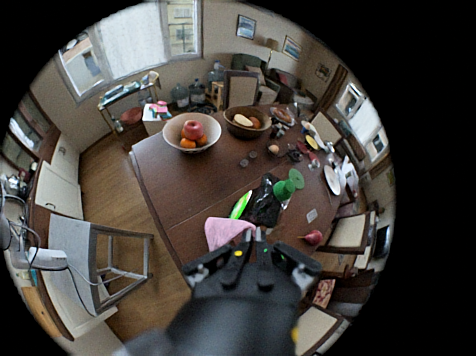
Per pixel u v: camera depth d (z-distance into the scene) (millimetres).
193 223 398
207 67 1267
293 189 142
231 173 454
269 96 1409
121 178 1315
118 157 1422
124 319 775
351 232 310
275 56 1015
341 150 1416
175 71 1182
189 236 385
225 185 439
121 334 668
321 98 1454
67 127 916
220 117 566
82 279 279
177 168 463
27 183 376
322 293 466
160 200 424
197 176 451
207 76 1447
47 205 529
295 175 445
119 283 936
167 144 504
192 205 417
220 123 548
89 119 1115
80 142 1292
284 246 92
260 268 73
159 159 479
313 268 51
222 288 71
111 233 494
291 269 74
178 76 1286
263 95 1360
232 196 425
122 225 1139
